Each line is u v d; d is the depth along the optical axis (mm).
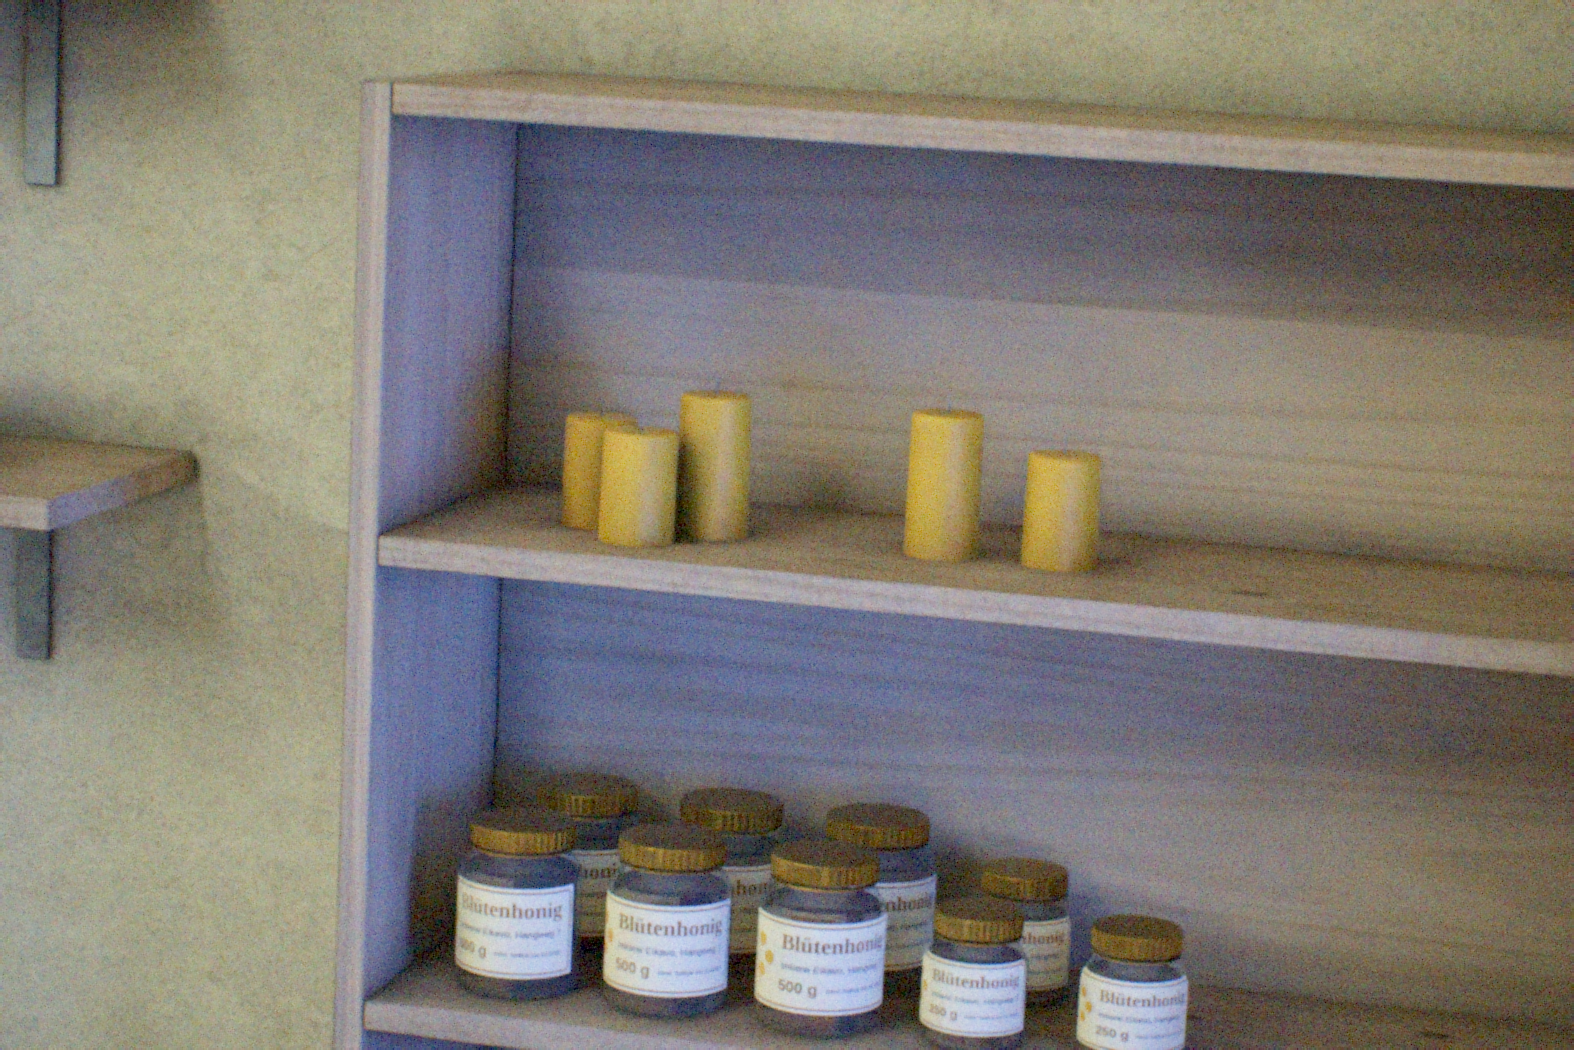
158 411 2569
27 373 2589
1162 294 2377
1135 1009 2230
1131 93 2373
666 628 2492
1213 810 2420
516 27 2465
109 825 2626
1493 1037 2351
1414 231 2333
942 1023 2263
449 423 2380
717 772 2499
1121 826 2436
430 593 2372
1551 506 2338
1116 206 2376
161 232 2549
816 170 2420
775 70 2427
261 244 2532
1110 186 2375
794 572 2204
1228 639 2144
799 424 2449
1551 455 2333
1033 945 2356
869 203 2415
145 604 2593
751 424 2315
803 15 2417
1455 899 2390
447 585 2405
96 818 2627
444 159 2325
